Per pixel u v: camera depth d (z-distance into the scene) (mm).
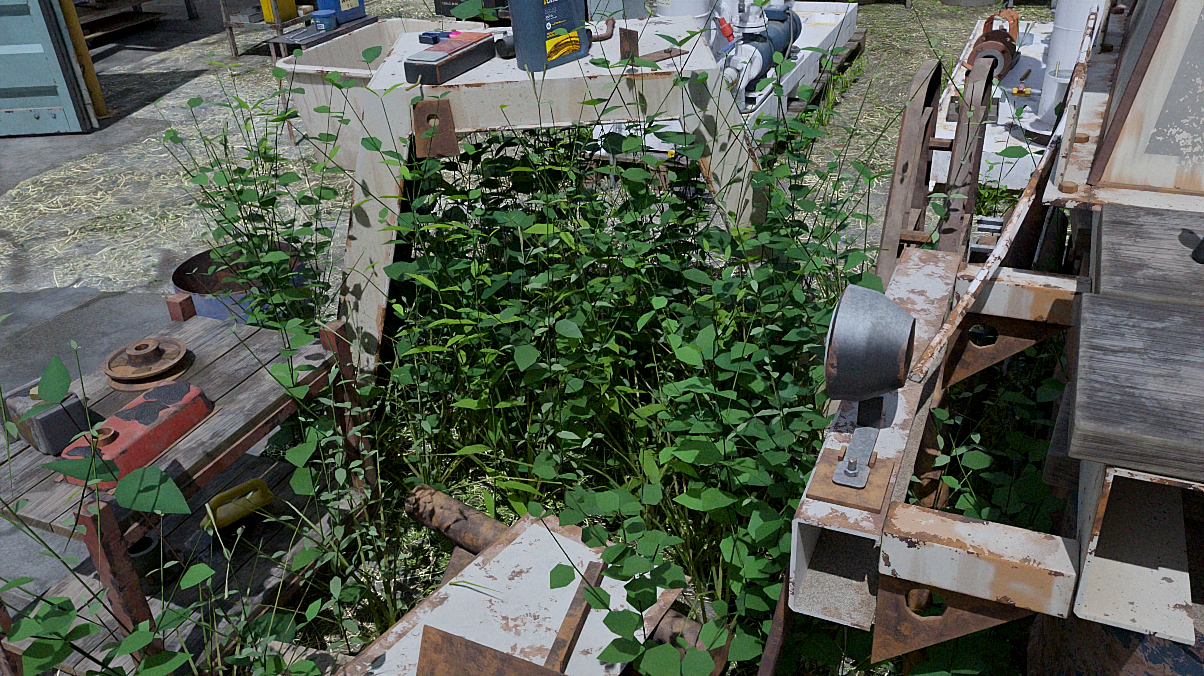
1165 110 1203
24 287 3745
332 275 3703
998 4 6791
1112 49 1758
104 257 3961
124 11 8311
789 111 4723
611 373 2019
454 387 2517
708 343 1489
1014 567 881
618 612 1229
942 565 911
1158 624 850
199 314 2739
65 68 5192
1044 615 1213
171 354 2054
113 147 5164
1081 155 1336
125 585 1669
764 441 1621
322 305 2307
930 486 1738
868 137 4679
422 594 2021
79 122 5332
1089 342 884
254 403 1935
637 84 2215
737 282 1809
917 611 1838
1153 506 978
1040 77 4681
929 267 1373
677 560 2281
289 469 2383
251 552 2133
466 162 2678
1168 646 943
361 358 2551
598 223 2038
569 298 2430
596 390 2252
